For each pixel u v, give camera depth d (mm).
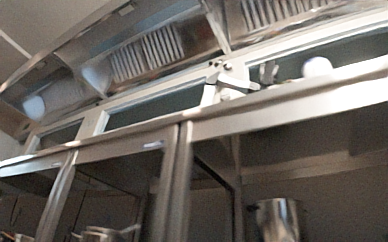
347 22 1606
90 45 2484
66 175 1008
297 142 911
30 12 2192
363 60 2466
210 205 1311
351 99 571
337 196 1012
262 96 704
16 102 3013
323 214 998
